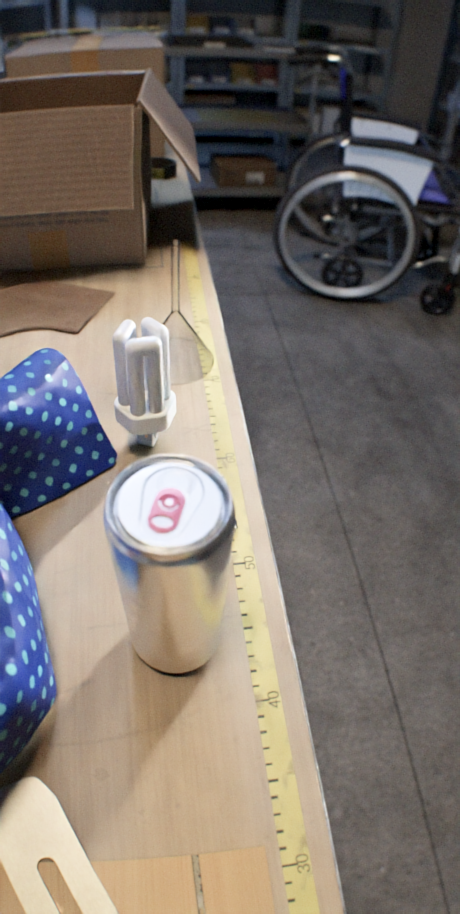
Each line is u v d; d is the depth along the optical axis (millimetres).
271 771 273
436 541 1335
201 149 3498
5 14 2962
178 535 211
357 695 1056
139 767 271
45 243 606
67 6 3005
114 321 560
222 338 545
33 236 597
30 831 238
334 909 220
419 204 1809
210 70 3394
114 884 225
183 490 227
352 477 1473
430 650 1128
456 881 782
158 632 258
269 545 379
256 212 2702
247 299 2077
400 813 883
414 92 3745
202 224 2560
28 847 232
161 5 3100
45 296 584
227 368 512
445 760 954
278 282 2185
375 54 3494
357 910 756
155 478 231
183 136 623
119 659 316
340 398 1698
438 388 1764
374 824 870
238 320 1971
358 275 2043
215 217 2629
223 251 2358
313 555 1296
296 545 1315
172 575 211
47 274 627
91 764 271
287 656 323
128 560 211
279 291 2133
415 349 1913
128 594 241
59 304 569
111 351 523
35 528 378
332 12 3229
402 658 1115
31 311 563
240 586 355
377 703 1044
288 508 1392
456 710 1029
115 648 321
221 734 287
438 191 1803
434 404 1705
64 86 675
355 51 3473
